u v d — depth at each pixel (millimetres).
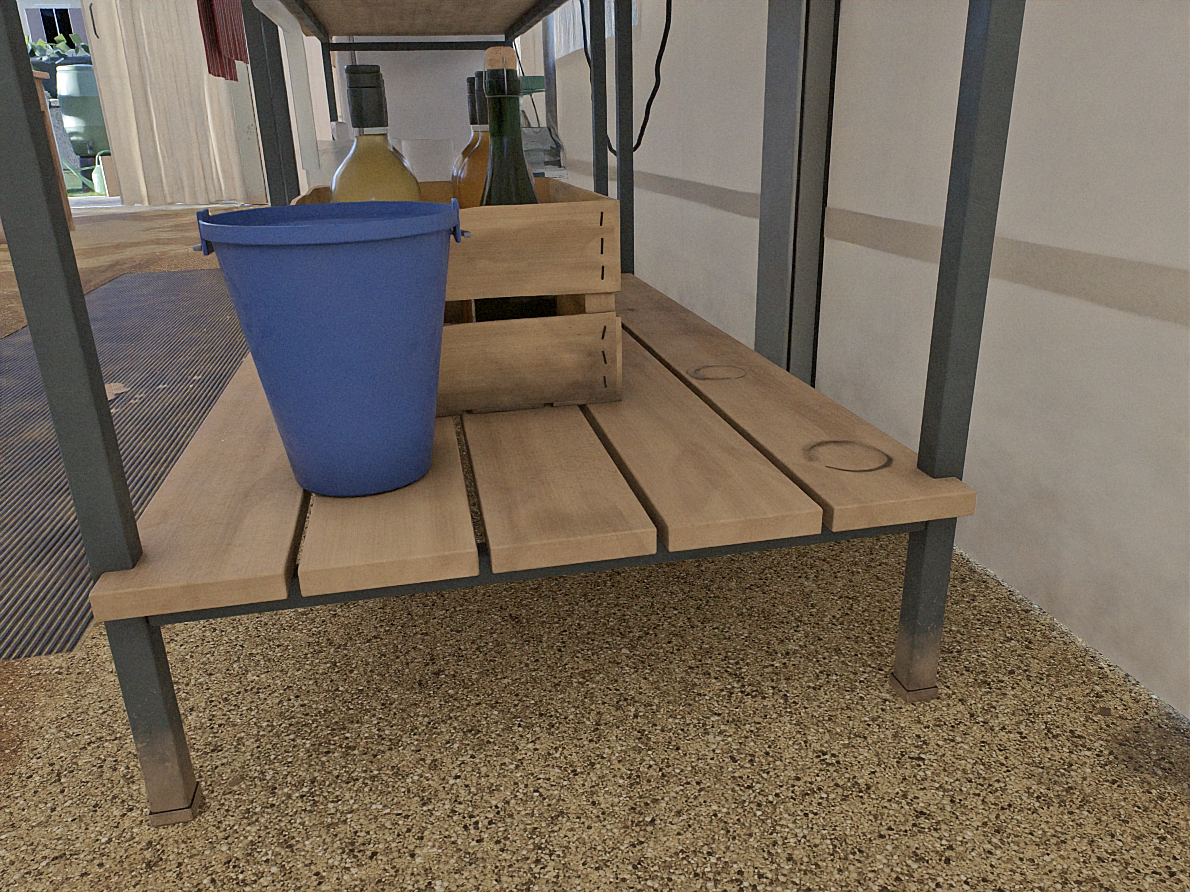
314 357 582
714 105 1580
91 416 509
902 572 920
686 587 902
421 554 554
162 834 602
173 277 2930
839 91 1119
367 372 595
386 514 612
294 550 586
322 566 542
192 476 689
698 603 872
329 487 635
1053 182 780
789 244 1192
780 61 1161
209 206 5700
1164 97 660
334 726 706
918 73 955
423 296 602
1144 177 685
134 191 5463
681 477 662
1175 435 679
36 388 1686
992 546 908
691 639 812
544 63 2948
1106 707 698
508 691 744
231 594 535
